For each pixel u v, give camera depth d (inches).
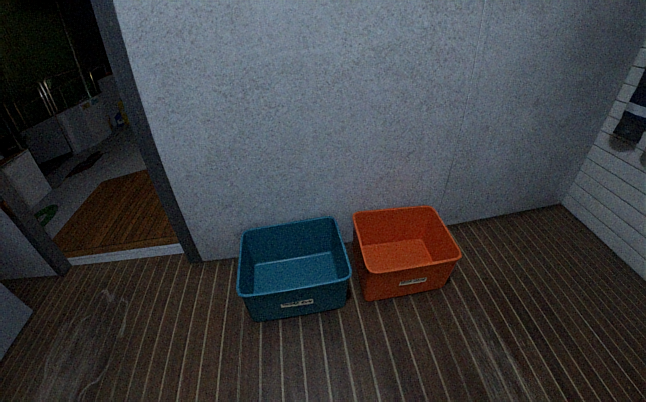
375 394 20.36
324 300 26.10
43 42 154.40
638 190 22.04
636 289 20.83
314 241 33.13
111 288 30.93
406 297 28.10
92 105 95.76
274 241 32.01
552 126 26.68
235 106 22.41
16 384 17.85
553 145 28.93
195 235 31.58
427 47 20.39
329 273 31.88
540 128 26.83
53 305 27.80
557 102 24.18
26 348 21.70
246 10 17.19
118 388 20.14
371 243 34.80
